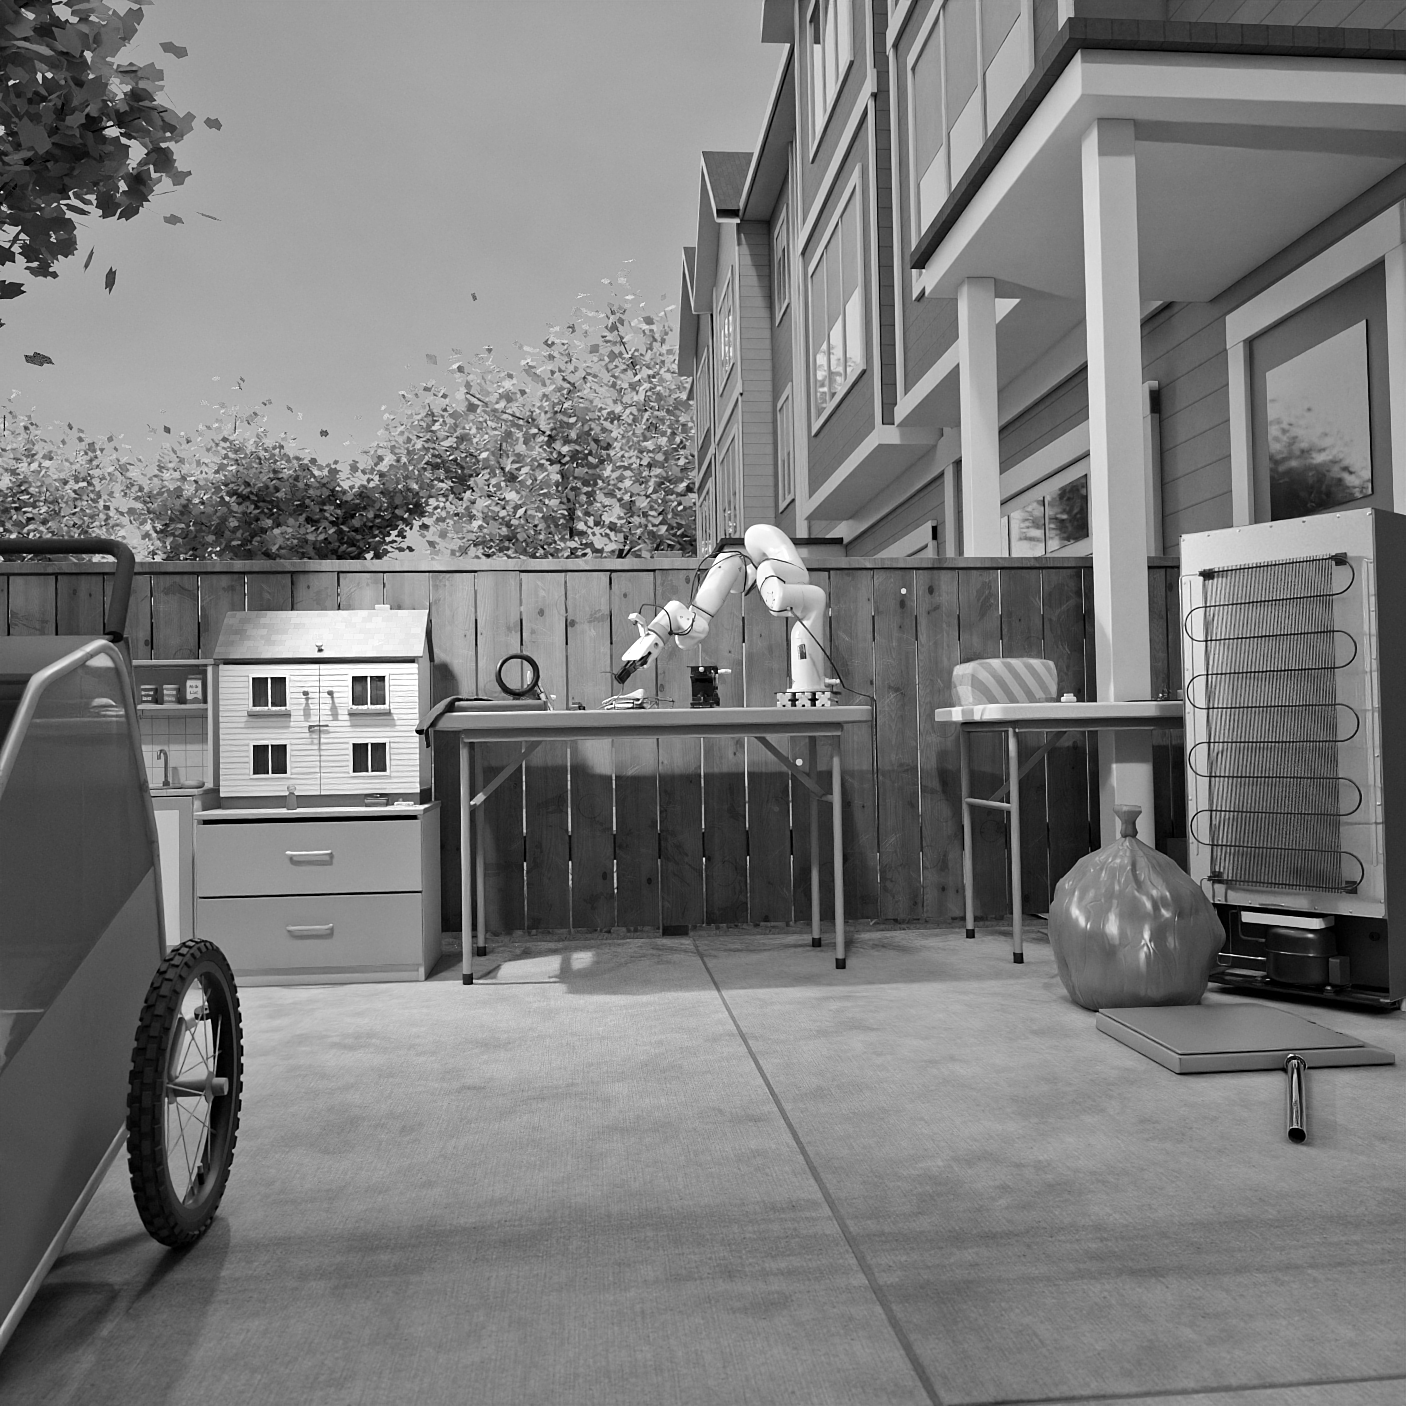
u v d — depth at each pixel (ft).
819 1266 5.183
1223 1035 8.349
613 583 13.907
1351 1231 5.431
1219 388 17.716
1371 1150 6.465
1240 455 16.894
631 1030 9.461
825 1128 7.010
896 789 14.125
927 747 14.171
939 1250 5.321
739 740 13.982
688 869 13.890
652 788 13.880
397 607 13.689
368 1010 10.335
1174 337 19.035
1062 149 13.176
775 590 12.006
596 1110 7.430
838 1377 4.280
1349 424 14.567
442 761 13.684
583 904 13.775
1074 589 14.379
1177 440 18.995
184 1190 6.201
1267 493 16.394
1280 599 9.851
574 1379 4.299
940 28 25.562
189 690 12.505
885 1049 8.748
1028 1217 5.665
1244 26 12.046
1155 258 16.271
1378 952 9.868
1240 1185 6.008
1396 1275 4.985
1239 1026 8.592
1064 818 14.290
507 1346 4.542
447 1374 4.347
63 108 17.519
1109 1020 8.984
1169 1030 8.518
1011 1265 5.156
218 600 13.520
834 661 14.104
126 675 5.573
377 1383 4.293
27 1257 4.539
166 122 18.290
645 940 13.686
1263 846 9.954
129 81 16.982
